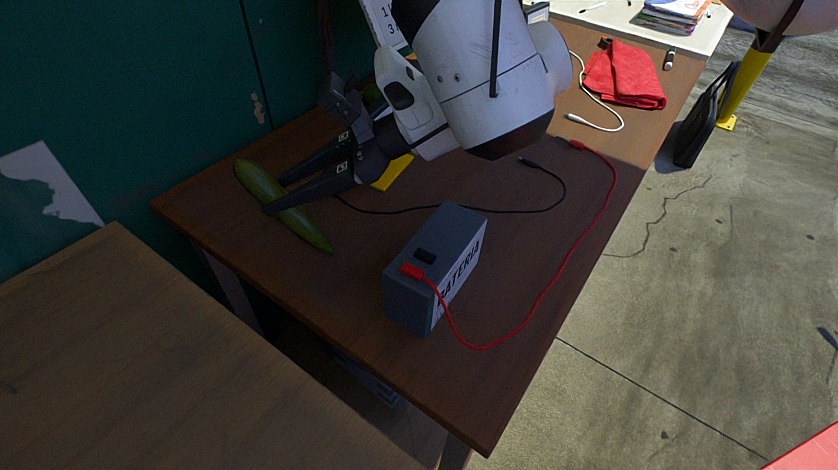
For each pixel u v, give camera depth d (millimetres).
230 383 477
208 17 643
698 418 1239
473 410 470
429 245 507
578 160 796
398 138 469
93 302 539
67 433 433
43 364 481
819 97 2646
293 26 777
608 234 667
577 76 1029
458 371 500
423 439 974
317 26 781
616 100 940
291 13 761
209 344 507
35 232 584
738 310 1509
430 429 990
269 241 622
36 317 520
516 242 645
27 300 536
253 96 776
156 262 586
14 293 542
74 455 420
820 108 2550
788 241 1760
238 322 529
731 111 2304
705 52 1163
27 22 479
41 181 562
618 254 1663
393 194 706
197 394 467
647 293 1540
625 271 1606
